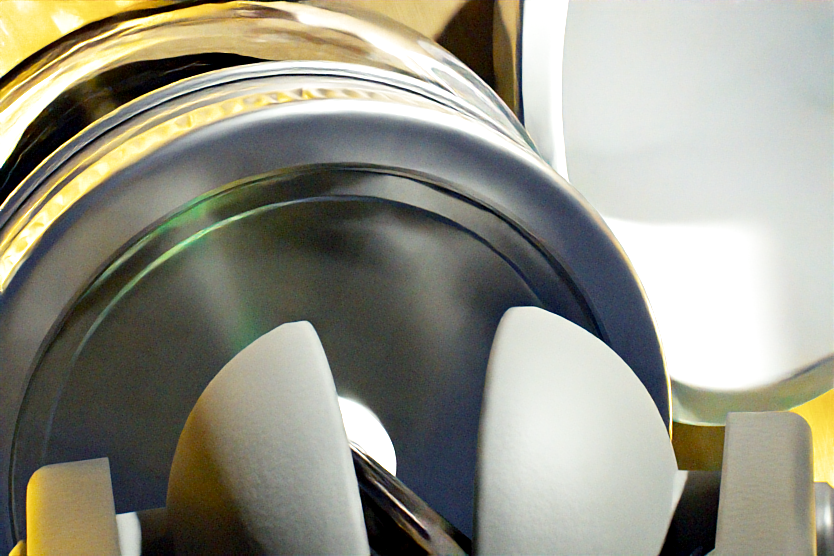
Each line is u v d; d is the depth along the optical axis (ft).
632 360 0.592
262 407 0.431
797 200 1.052
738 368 0.962
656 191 1.055
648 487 0.431
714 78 1.075
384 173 0.557
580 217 0.577
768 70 1.084
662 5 1.057
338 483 0.411
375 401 0.575
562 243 0.577
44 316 0.533
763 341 0.985
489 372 0.431
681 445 1.137
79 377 0.545
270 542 0.411
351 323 0.568
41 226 0.539
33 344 0.533
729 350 0.972
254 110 0.544
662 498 0.436
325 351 0.567
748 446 0.432
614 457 0.425
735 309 1.000
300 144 0.546
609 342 0.588
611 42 1.051
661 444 0.449
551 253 0.577
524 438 0.417
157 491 0.559
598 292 0.584
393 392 0.576
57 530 0.412
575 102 1.051
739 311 0.999
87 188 0.534
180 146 0.536
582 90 1.051
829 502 0.441
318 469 0.413
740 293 1.010
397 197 0.564
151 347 0.550
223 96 0.571
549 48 0.848
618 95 1.058
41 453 0.545
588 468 0.419
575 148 1.056
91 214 0.532
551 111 0.853
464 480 0.589
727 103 1.079
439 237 0.571
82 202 0.532
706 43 1.069
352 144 0.551
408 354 0.575
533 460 0.414
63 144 0.578
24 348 0.533
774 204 1.052
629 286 0.587
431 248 0.571
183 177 0.538
